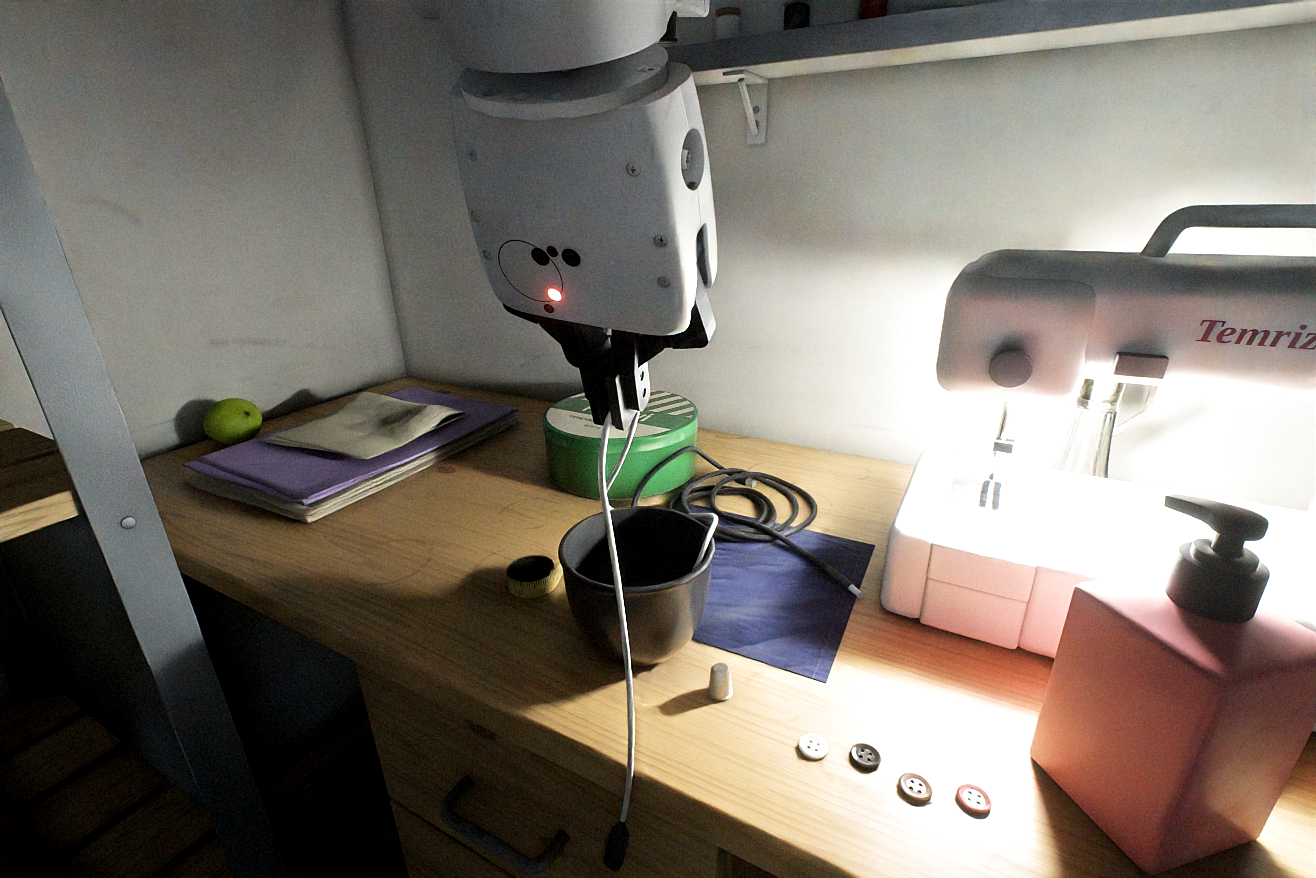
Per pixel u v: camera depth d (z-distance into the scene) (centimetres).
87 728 71.4
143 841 58.8
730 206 77.8
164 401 85.1
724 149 75.9
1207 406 61.3
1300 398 36.7
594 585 41.1
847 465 77.3
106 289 77.6
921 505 49.9
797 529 62.2
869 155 68.4
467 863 57.6
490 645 48.0
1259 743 28.8
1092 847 32.6
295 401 101.3
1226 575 28.4
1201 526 46.1
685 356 88.2
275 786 104.4
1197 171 56.0
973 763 37.4
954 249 67.4
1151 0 47.2
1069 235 62.1
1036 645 44.3
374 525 65.7
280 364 98.1
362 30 96.9
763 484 72.9
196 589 92.7
